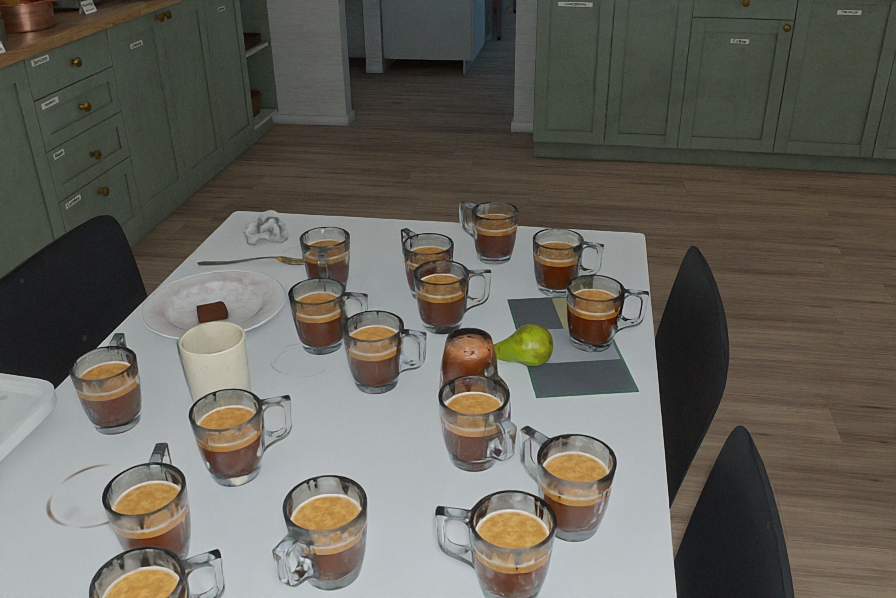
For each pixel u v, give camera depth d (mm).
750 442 855
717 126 3863
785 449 2112
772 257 3106
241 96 4075
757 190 3717
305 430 1006
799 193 3680
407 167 4044
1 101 2382
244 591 785
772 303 2793
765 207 3540
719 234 3297
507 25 7317
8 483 924
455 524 862
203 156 3716
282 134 4557
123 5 3052
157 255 3203
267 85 4531
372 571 806
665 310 1382
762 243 3217
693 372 1206
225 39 3844
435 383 1091
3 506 890
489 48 6462
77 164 2781
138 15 3033
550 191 3733
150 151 3253
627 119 3922
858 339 2579
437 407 1044
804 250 3157
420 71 5812
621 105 3895
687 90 3800
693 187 3757
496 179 3878
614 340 1174
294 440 989
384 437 992
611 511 875
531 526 763
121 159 3036
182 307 1272
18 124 2465
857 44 3578
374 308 1272
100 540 845
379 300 1295
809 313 2729
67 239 1367
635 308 1260
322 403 1055
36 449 978
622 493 899
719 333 1101
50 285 1331
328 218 1587
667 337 1359
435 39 5619
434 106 5003
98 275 1438
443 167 4036
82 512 882
